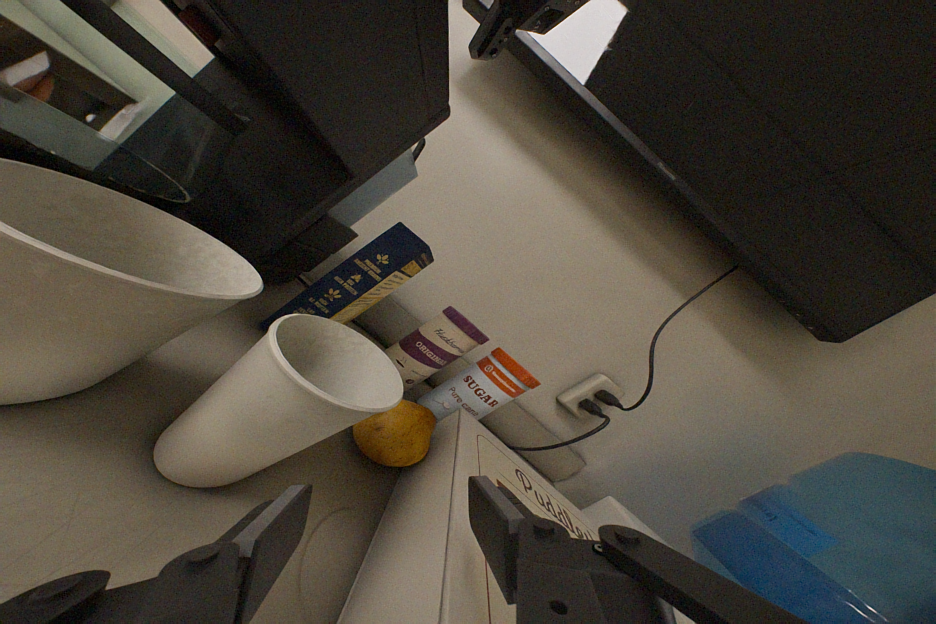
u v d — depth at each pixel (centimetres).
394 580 12.3
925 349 47.7
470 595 10.6
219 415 10.7
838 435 50.7
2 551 8.0
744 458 52.3
